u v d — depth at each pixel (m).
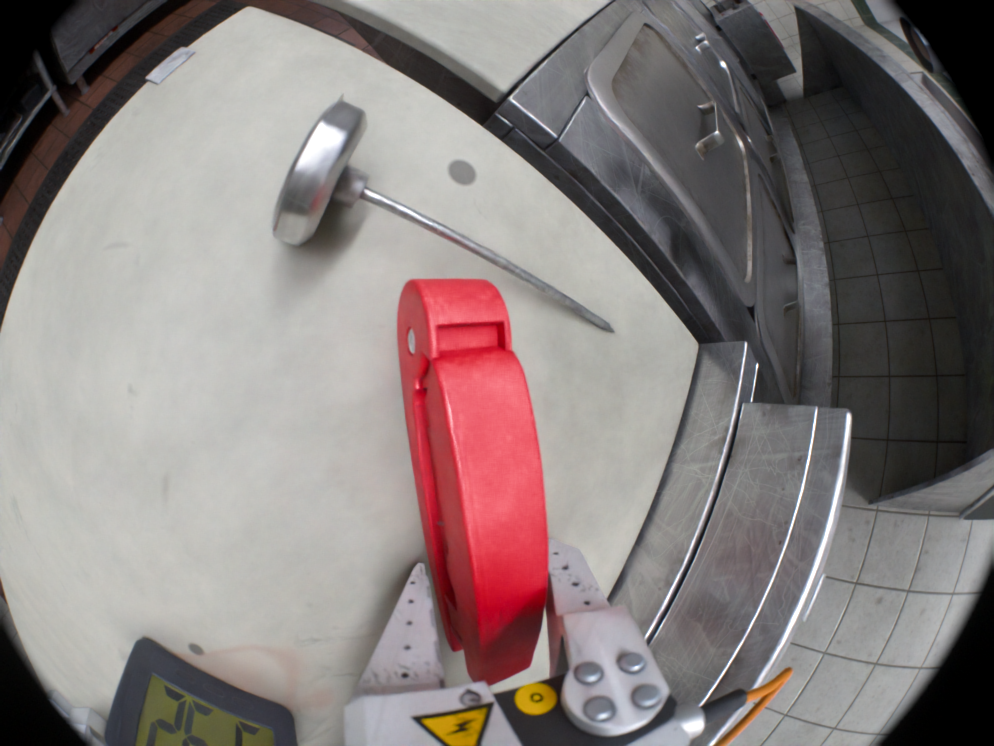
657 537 0.169
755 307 0.269
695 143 0.235
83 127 0.356
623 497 0.168
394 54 0.158
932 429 0.156
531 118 0.146
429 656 0.064
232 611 0.080
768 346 0.281
